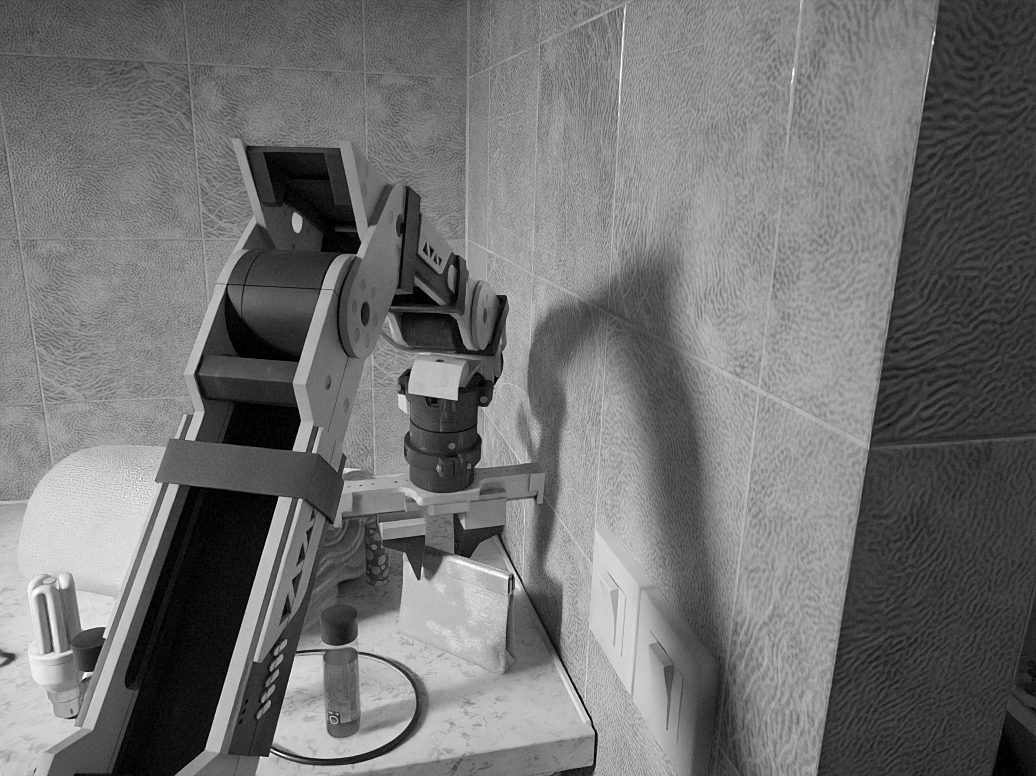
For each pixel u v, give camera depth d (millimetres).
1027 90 280
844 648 332
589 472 625
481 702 663
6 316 956
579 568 660
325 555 801
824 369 330
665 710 471
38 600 592
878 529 319
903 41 279
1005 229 294
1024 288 304
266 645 310
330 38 960
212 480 340
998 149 284
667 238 470
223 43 934
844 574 323
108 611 780
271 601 314
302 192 424
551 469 728
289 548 323
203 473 342
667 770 504
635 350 524
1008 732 1461
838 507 325
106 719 308
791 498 357
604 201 567
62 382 992
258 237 402
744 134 382
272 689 319
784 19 346
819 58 324
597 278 588
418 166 1027
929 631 342
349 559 862
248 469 340
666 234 471
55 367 986
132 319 992
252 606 314
